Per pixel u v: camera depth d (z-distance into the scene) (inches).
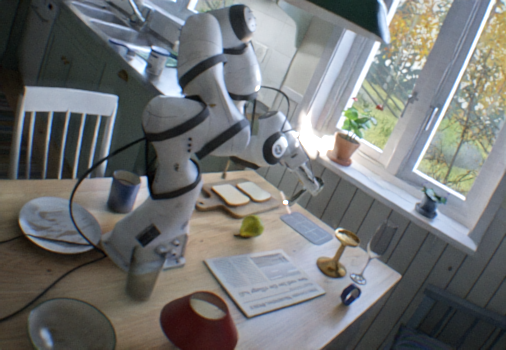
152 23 103.65
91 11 99.85
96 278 25.66
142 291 27.18
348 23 39.64
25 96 38.47
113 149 69.60
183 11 106.91
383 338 61.69
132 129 66.81
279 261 40.86
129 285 27.02
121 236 29.57
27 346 16.39
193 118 30.10
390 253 63.72
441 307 57.88
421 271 60.62
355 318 36.34
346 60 78.03
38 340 16.70
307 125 76.87
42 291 21.18
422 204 59.98
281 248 44.29
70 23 87.52
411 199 65.33
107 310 23.28
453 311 56.79
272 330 29.93
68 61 84.19
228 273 34.77
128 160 66.06
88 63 78.40
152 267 30.15
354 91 78.53
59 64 88.12
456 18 68.19
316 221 55.62
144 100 65.29
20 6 106.45
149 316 25.00
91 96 47.69
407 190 68.67
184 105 30.47
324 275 42.35
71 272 24.64
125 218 30.99
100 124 73.15
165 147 29.87
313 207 72.13
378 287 44.20
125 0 113.44
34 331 16.81
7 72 107.84
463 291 56.64
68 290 22.81
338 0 26.88
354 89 78.15
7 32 106.65
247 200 49.84
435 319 57.97
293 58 78.50
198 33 34.92
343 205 69.24
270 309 32.25
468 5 67.34
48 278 22.63
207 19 36.29
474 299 55.52
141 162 66.30
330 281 41.58
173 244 31.91
